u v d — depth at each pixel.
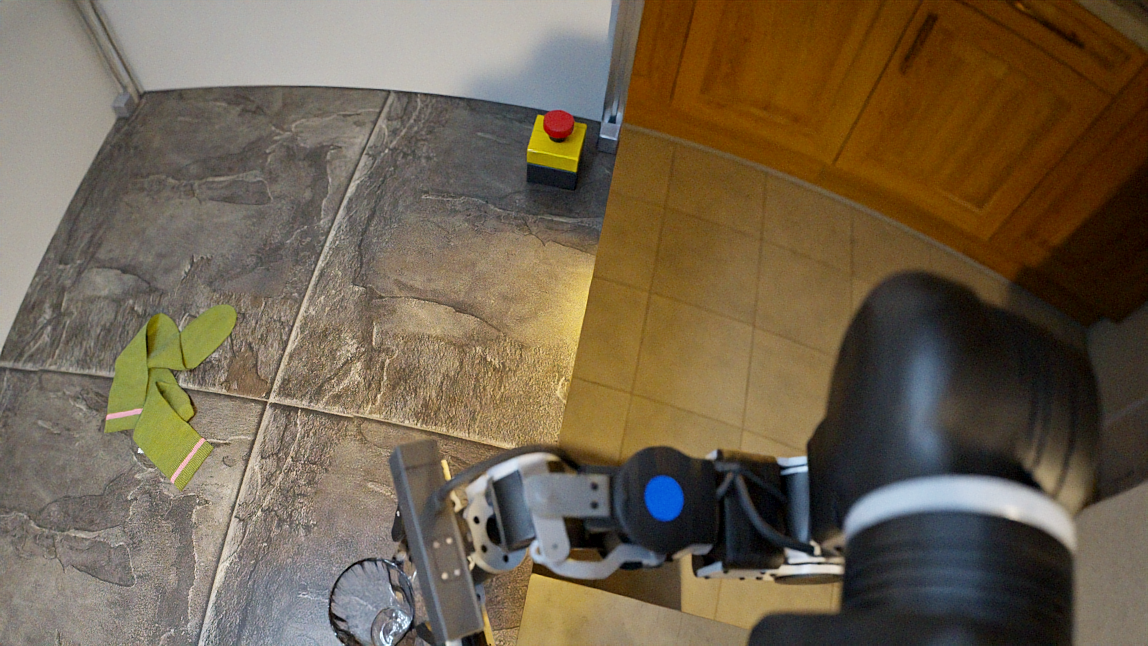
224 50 0.697
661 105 1.425
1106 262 1.212
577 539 0.461
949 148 1.188
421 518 0.397
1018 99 0.968
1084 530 0.942
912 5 0.901
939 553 0.178
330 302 0.704
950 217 1.381
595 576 0.398
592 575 0.398
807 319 1.502
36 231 0.696
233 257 0.716
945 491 0.180
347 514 0.668
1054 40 0.796
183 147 0.747
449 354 0.692
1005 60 0.902
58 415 0.690
